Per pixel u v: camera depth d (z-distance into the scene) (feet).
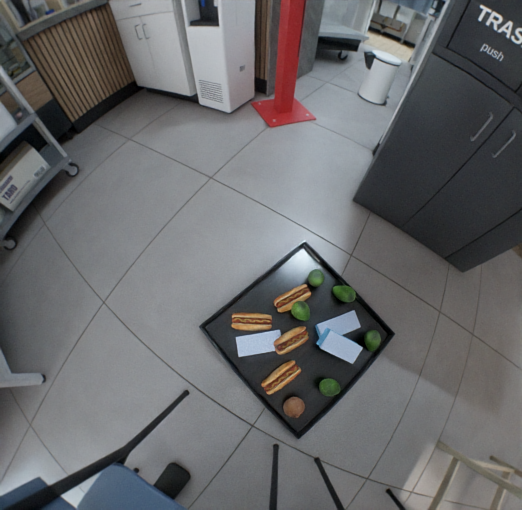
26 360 2.066
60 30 2.163
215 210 3.280
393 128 2.067
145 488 0.748
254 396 2.272
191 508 1.569
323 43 5.490
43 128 2.371
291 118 4.329
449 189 2.163
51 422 1.764
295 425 2.111
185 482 1.700
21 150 2.497
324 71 5.852
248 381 2.315
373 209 3.285
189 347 2.467
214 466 1.867
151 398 2.161
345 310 2.706
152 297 2.690
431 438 1.970
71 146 4.041
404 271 2.998
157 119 4.332
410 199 2.685
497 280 2.996
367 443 2.017
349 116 4.618
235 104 4.260
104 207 3.256
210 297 2.740
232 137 4.022
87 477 0.505
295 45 2.994
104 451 1.755
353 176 3.723
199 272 2.869
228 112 4.304
